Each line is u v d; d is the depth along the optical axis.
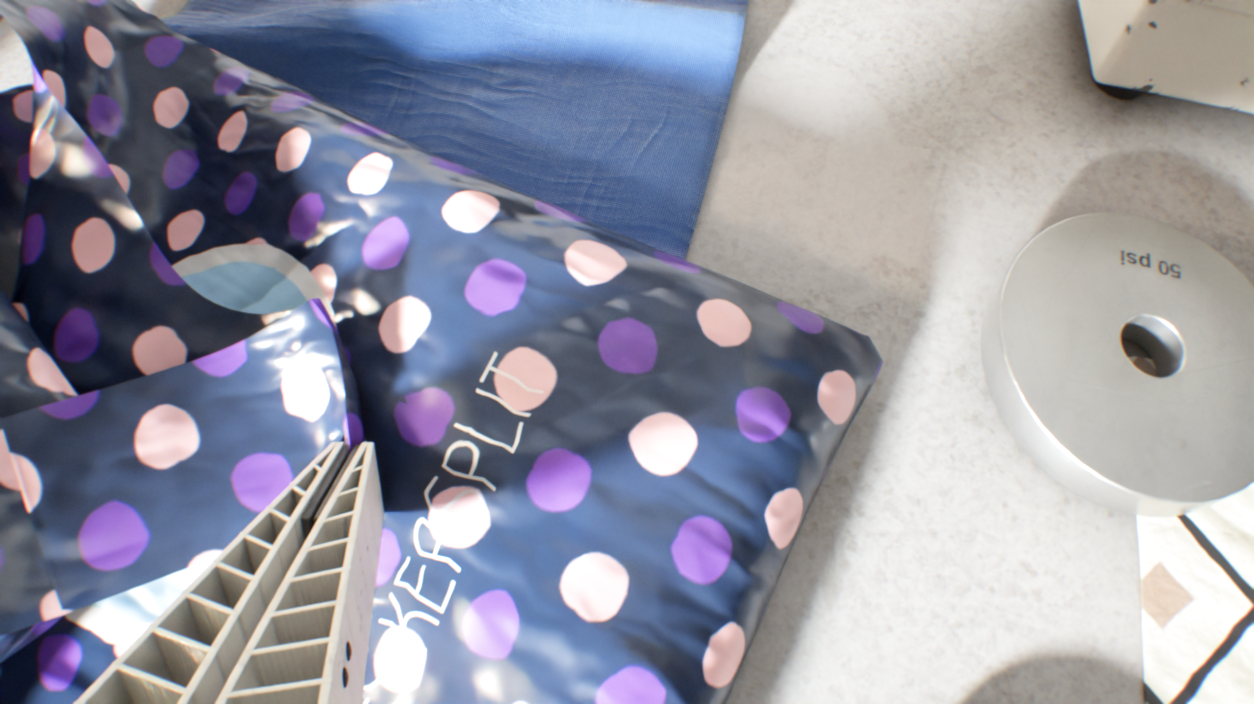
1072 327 0.239
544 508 0.198
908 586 0.225
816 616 0.222
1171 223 0.277
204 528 0.196
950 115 0.299
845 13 0.323
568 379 0.207
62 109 0.227
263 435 0.208
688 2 0.321
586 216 0.279
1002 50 0.314
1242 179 0.285
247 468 0.204
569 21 0.308
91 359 0.221
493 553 0.197
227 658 0.135
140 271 0.223
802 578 0.227
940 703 0.211
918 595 0.224
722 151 0.292
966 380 0.252
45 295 0.225
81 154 0.225
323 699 0.123
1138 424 0.225
